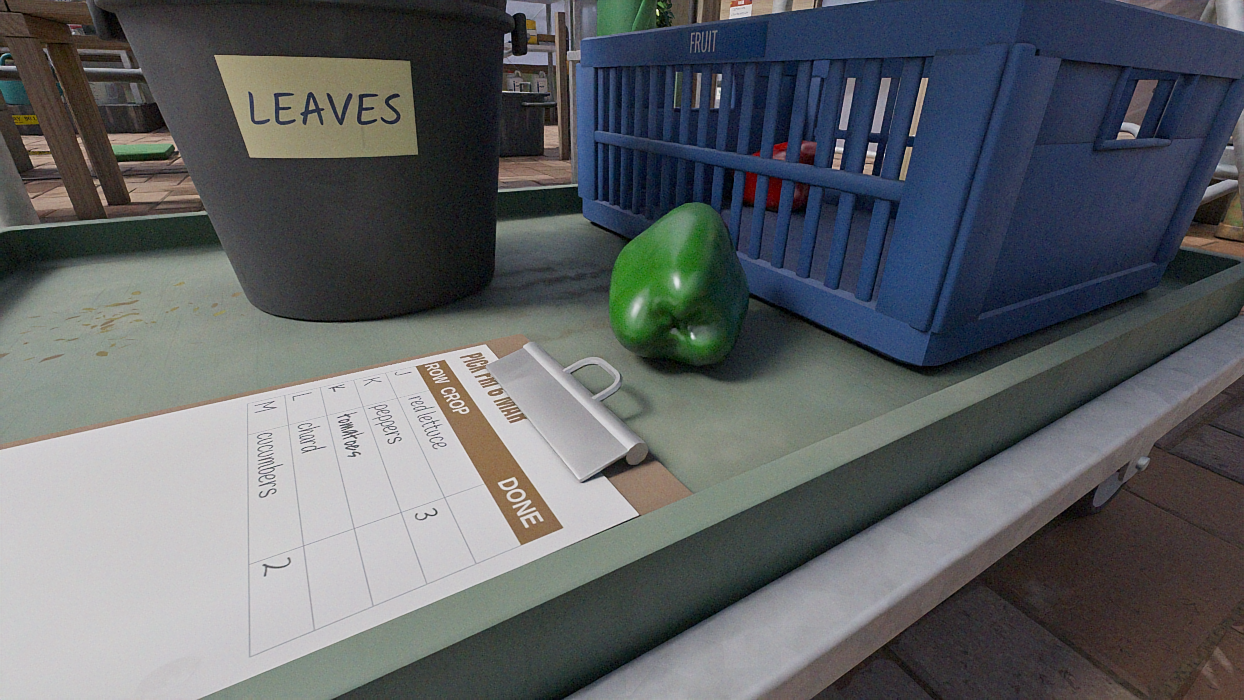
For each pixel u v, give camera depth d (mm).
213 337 301
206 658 129
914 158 250
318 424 219
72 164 1223
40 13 1114
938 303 258
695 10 1620
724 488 152
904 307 270
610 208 511
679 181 414
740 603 158
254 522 170
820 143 296
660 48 395
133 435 209
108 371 264
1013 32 209
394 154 287
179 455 199
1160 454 538
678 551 137
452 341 304
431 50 277
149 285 374
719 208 382
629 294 263
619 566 127
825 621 153
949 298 254
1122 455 246
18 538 161
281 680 100
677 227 272
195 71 252
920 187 250
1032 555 416
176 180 1852
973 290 261
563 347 300
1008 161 233
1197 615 370
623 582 130
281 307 321
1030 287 298
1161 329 295
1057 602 378
